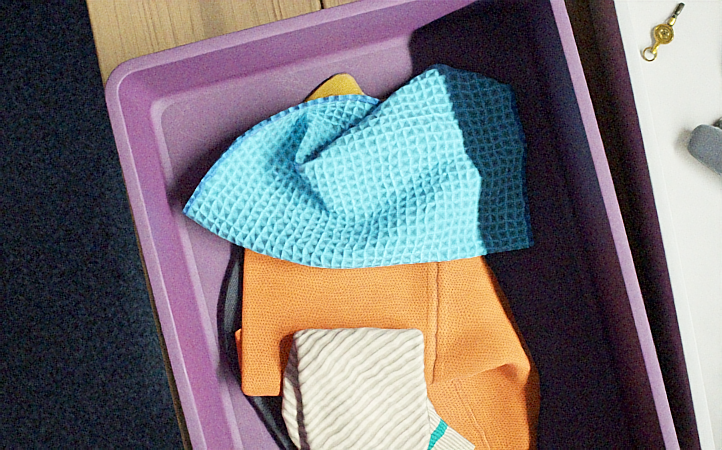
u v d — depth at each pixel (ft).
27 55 5.367
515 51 2.778
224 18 2.804
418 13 2.615
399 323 2.700
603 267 2.622
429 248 2.679
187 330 2.587
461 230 2.702
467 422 2.738
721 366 2.758
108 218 5.346
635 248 2.792
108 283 5.337
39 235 5.342
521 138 2.734
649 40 2.781
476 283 2.712
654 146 2.486
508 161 2.724
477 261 2.726
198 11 2.804
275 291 2.717
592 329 2.759
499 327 2.685
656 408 2.471
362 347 2.645
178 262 2.682
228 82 2.767
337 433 2.678
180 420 2.775
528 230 2.747
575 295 2.761
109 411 5.319
